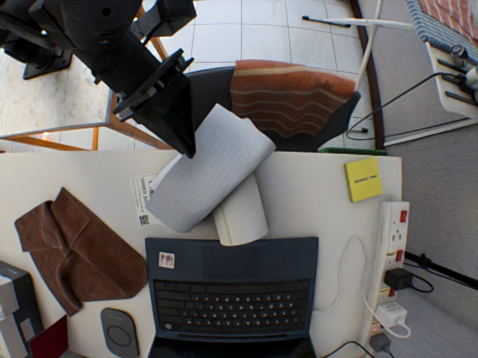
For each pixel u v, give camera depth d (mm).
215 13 1184
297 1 1186
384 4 843
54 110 391
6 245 382
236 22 1179
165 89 219
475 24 354
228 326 358
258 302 359
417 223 769
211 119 287
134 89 199
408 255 570
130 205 385
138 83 197
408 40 743
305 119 483
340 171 384
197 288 360
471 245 454
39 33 126
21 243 378
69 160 390
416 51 708
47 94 394
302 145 633
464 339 315
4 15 98
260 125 545
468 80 292
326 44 1168
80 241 366
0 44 217
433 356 319
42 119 391
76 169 389
